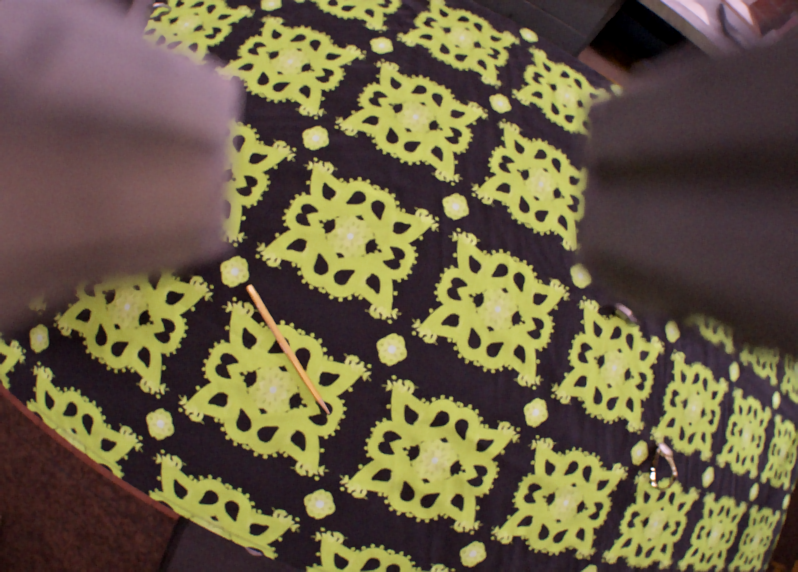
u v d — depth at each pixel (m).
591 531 0.472
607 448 0.505
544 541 0.457
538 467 0.481
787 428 0.602
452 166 0.555
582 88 0.654
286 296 0.471
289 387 0.447
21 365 0.373
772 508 0.550
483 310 0.515
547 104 0.623
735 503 0.532
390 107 0.559
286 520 0.408
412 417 0.467
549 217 0.568
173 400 0.415
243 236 0.476
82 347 0.401
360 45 0.577
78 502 0.929
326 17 0.580
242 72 0.527
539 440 0.489
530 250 0.549
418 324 0.494
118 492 0.978
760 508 0.543
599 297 0.556
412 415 0.467
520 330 0.519
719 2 0.769
